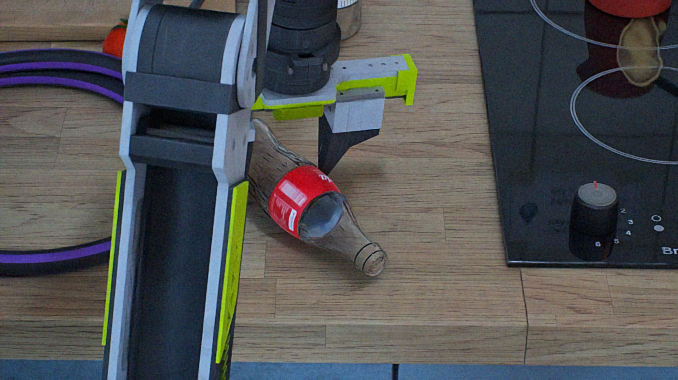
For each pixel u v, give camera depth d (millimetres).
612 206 1269
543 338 1211
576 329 1206
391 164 1363
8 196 1319
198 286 970
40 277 1238
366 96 1238
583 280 1247
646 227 1291
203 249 966
